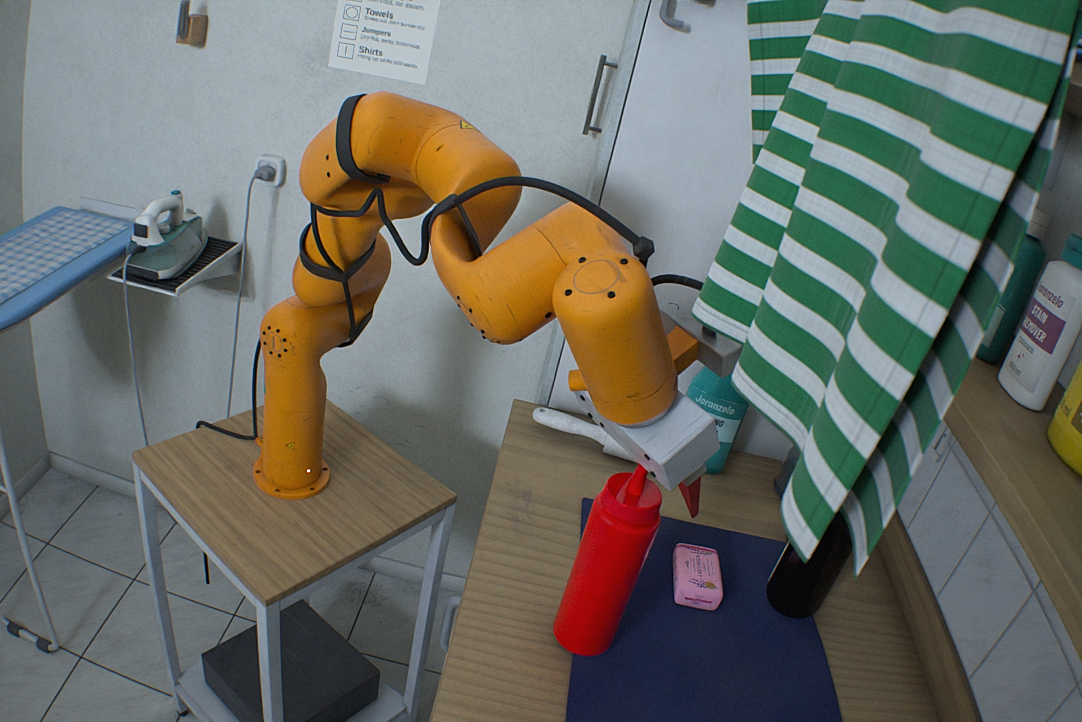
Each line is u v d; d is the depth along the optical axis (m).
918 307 0.237
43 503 1.845
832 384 0.283
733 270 0.441
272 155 1.517
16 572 1.598
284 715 1.275
